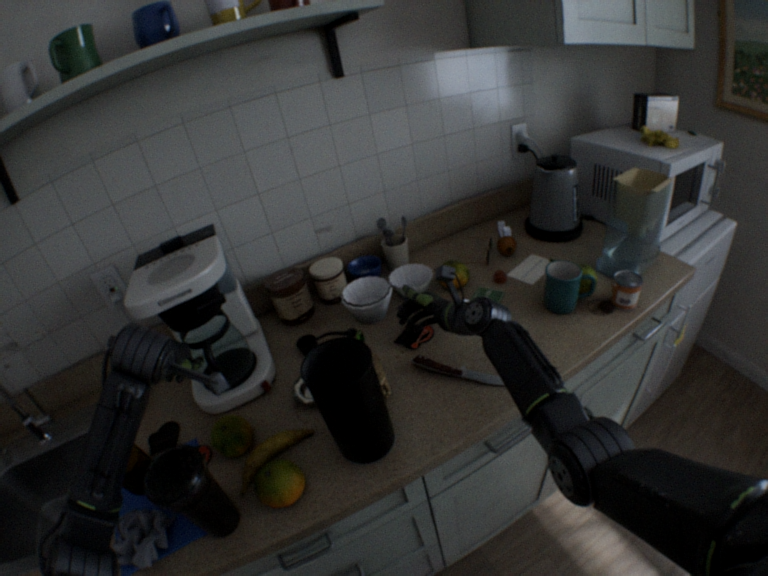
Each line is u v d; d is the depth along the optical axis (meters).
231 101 0.720
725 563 0.149
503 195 1.185
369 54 0.810
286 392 0.738
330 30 0.718
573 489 0.362
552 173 0.930
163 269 0.611
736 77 0.992
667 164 0.826
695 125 1.277
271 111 0.773
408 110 0.926
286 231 0.931
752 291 1.308
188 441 0.662
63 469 0.700
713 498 0.198
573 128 1.240
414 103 0.923
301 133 0.830
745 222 1.239
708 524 0.181
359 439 0.533
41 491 0.682
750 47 0.867
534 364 0.497
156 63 0.527
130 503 0.549
